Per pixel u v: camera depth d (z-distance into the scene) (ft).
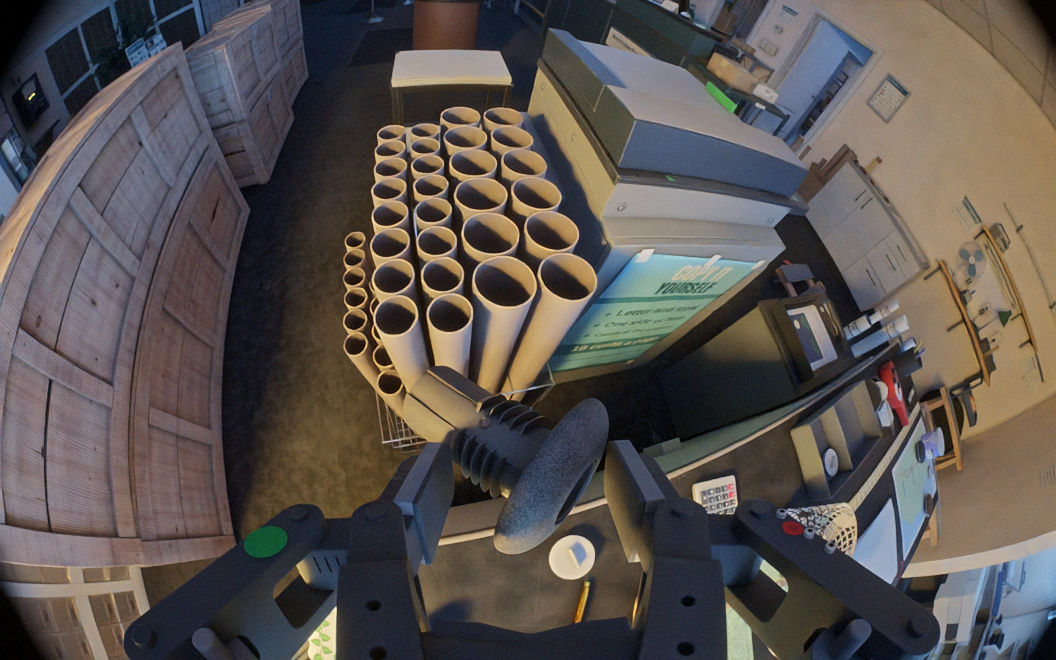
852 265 7.221
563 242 1.747
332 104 6.656
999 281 2.863
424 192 1.661
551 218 1.654
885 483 1.592
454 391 0.396
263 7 3.472
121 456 1.250
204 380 3.074
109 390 1.282
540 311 1.546
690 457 2.070
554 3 9.630
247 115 3.799
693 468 1.396
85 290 1.067
